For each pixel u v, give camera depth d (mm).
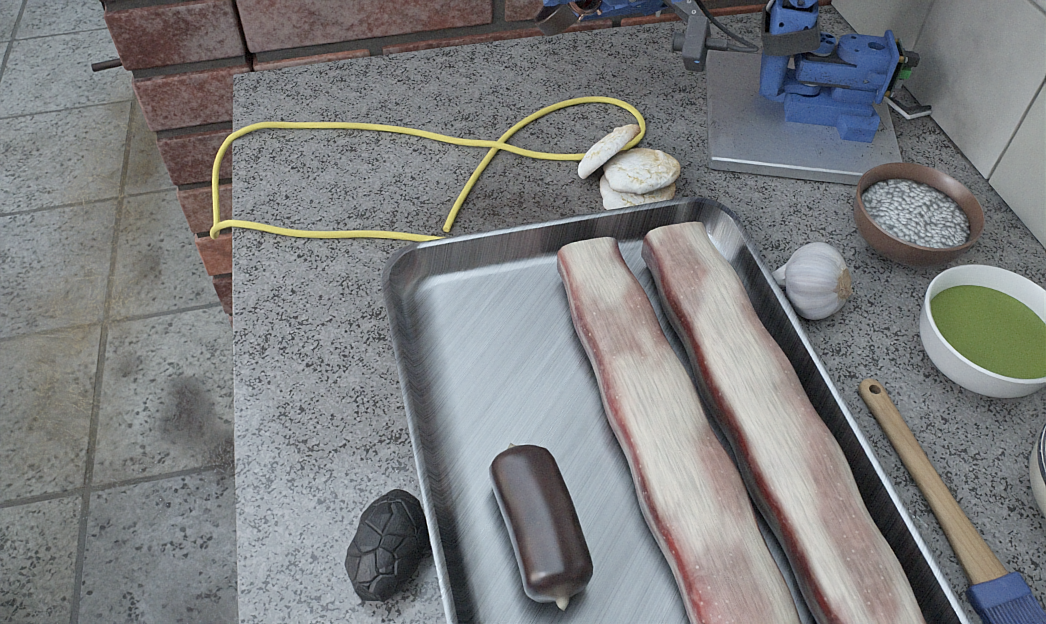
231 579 1369
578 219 635
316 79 798
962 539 489
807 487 473
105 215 1933
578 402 560
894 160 711
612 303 562
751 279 616
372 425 547
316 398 560
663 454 485
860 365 585
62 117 2172
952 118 745
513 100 780
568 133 749
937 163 733
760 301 606
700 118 767
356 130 747
